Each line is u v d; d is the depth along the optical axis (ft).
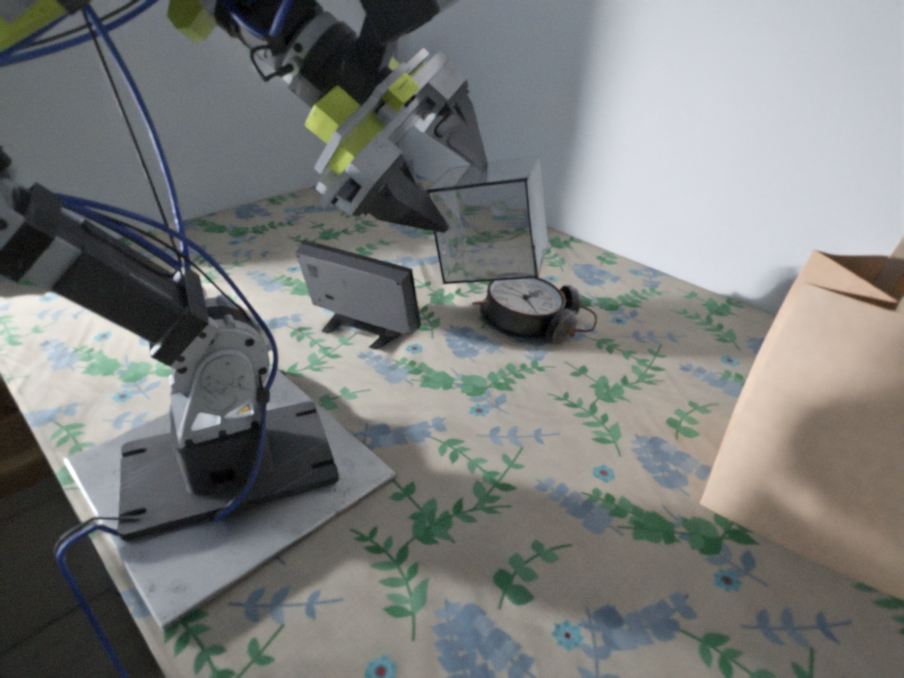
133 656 4.304
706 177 3.032
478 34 3.737
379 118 1.383
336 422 2.258
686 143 3.041
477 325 2.898
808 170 2.685
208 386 1.699
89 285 1.423
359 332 2.822
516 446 2.218
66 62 3.047
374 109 1.403
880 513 1.657
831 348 1.604
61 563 1.775
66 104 3.126
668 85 2.997
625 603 1.705
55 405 2.342
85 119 3.215
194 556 1.763
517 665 1.553
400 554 1.821
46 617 4.530
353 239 3.670
